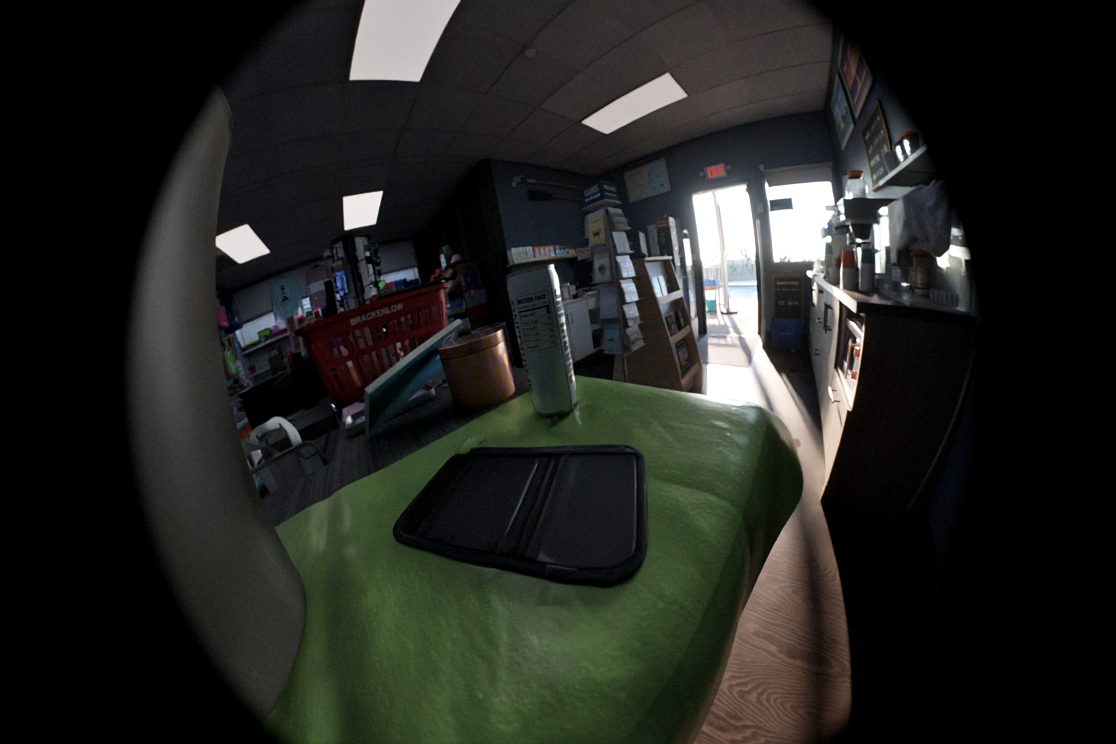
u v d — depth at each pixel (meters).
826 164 1.615
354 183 2.179
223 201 1.023
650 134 2.706
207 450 0.059
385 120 1.485
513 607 0.112
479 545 0.150
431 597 0.120
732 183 2.667
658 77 1.561
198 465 0.051
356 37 0.620
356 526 0.175
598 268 1.623
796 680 0.331
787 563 0.694
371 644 0.087
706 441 0.192
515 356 3.679
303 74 0.639
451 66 1.190
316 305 3.687
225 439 0.075
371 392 0.279
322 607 0.105
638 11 0.857
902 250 0.382
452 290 3.444
